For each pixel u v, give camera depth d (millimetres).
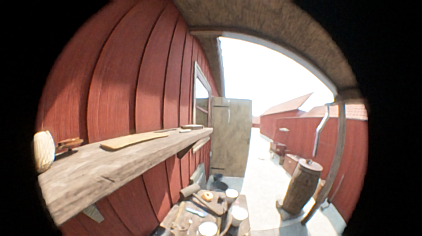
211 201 679
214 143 2316
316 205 455
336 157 324
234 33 463
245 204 611
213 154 2375
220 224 458
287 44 322
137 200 329
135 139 175
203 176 1366
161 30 274
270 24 214
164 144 176
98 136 176
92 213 60
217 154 2352
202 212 566
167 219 478
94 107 147
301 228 484
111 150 119
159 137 243
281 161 2815
